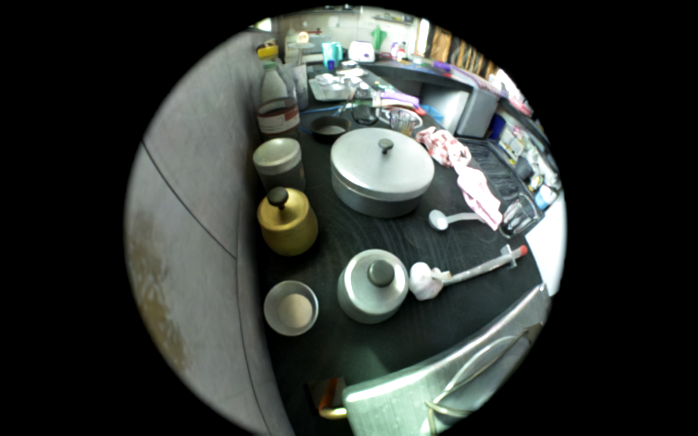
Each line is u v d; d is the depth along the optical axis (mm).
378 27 1190
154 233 78
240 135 282
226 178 216
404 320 257
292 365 219
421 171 316
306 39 405
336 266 300
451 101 1600
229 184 225
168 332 67
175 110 91
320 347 235
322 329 249
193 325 97
